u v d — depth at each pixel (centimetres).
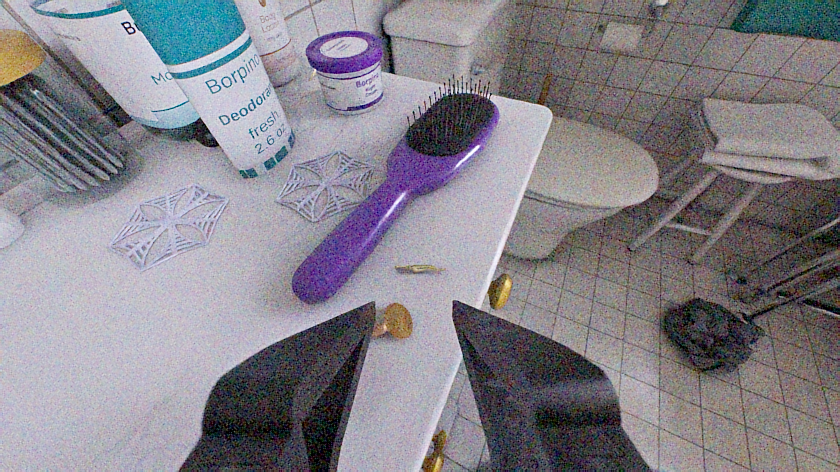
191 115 25.1
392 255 19.0
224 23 17.6
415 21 58.2
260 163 23.4
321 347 8.5
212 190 23.1
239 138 21.2
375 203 19.3
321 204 21.9
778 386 88.8
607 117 119.3
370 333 13.2
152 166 25.0
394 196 19.7
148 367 15.4
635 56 101.2
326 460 8.7
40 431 13.9
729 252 116.5
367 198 19.9
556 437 6.2
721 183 103.9
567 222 87.2
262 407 6.3
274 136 23.5
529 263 116.3
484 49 69.2
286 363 7.4
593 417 6.4
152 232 20.6
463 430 84.7
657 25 93.2
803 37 82.3
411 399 14.2
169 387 14.8
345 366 11.1
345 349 9.7
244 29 19.3
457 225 20.3
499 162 24.0
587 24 100.5
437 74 64.3
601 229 125.0
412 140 22.8
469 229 20.1
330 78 25.9
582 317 103.0
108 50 20.1
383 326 15.8
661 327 100.1
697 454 79.9
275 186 23.1
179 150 26.2
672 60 97.8
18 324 17.0
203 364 15.4
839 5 67.6
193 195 22.7
